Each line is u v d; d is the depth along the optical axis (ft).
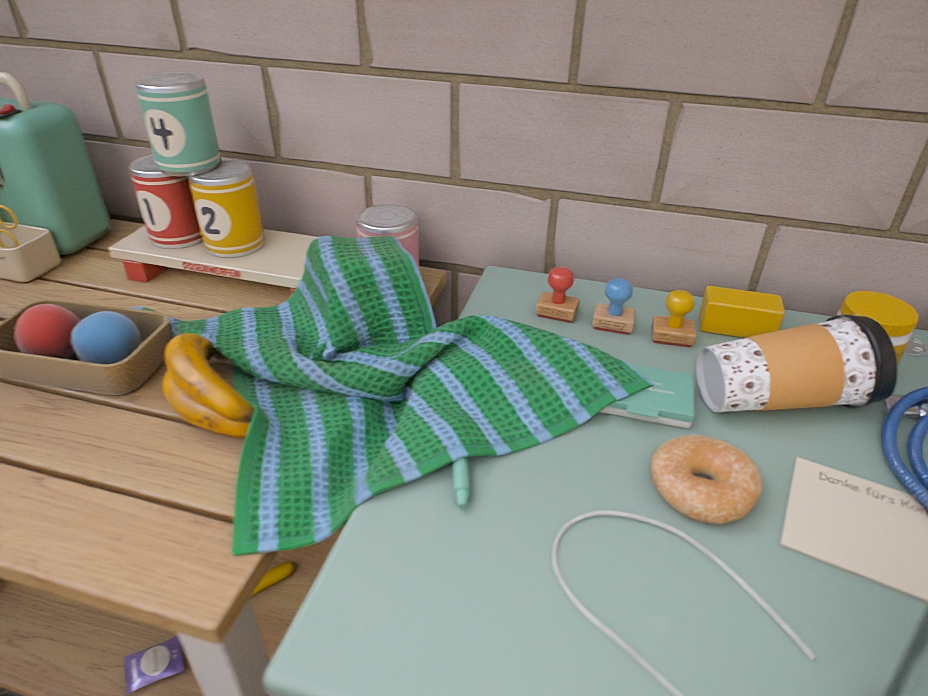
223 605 1.526
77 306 2.340
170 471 1.871
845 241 2.382
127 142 3.050
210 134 2.471
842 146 2.213
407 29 2.400
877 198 2.272
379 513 1.674
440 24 2.358
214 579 1.583
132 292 2.688
